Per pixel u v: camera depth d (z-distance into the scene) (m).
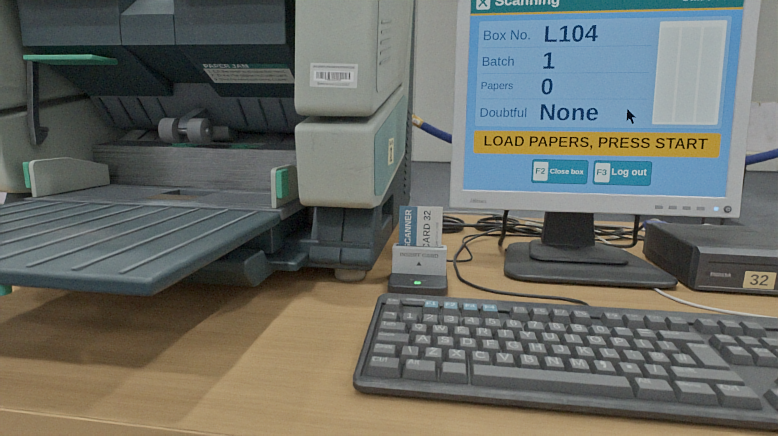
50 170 0.595
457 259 0.714
